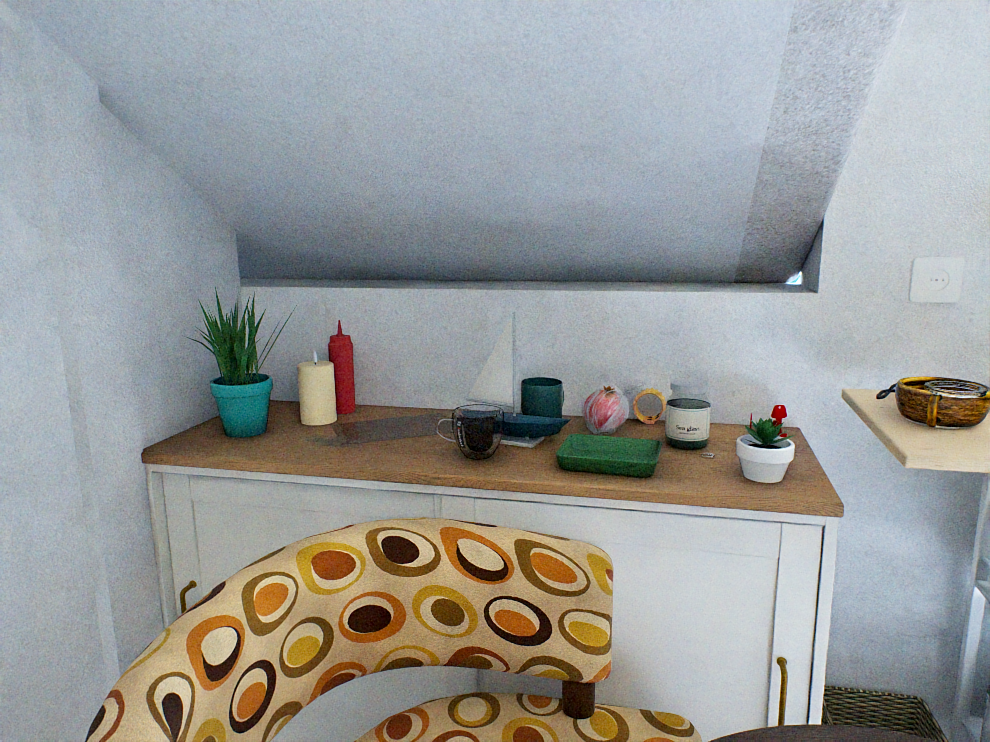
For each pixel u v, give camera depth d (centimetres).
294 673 102.7
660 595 121.4
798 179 127.1
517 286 163.9
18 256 113.5
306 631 104.1
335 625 108.4
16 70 112.2
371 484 128.2
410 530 112.1
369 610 111.2
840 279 140.8
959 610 148.5
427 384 165.5
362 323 166.2
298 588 101.9
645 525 118.7
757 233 145.3
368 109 121.8
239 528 140.9
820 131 114.7
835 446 147.5
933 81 130.6
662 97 111.3
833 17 93.9
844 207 138.1
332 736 146.0
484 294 158.0
